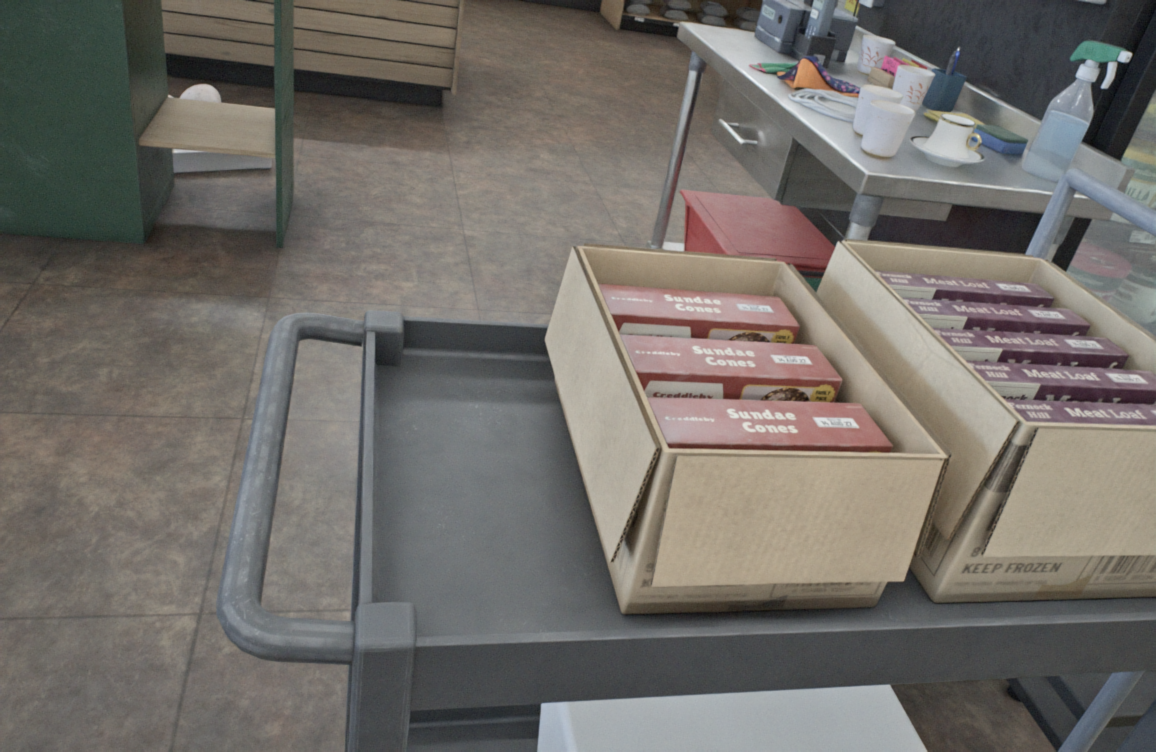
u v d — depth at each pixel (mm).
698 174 4318
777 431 699
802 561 674
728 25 7437
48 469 1878
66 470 1885
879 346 846
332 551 1820
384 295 2764
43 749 1369
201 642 1581
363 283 2807
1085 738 1096
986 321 879
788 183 1926
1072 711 1147
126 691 1476
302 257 2884
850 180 1619
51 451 1926
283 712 1493
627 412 675
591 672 639
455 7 4238
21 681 1459
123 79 2516
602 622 688
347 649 587
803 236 2530
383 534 728
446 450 835
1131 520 738
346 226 3139
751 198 2737
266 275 2743
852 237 1690
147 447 1989
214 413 2131
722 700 1072
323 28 4164
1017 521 711
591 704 1035
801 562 675
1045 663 746
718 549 651
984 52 2108
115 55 2480
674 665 652
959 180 1621
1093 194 1114
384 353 931
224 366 2301
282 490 1947
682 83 5891
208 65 4222
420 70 4348
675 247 2861
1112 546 749
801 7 2375
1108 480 710
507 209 3527
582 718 1017
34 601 1594
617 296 852
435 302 2783
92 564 1686
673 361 764
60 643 1531
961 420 729
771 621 720
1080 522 727
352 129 4010
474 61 5434
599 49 6342
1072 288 952
